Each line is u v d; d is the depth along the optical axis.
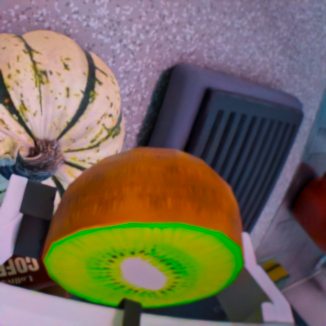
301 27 0.294
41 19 0.237
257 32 0.283
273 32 0.288
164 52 0.271
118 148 0.224
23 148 0.201
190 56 0.278
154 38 0.263
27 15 0.234
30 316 0.074
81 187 0.096
